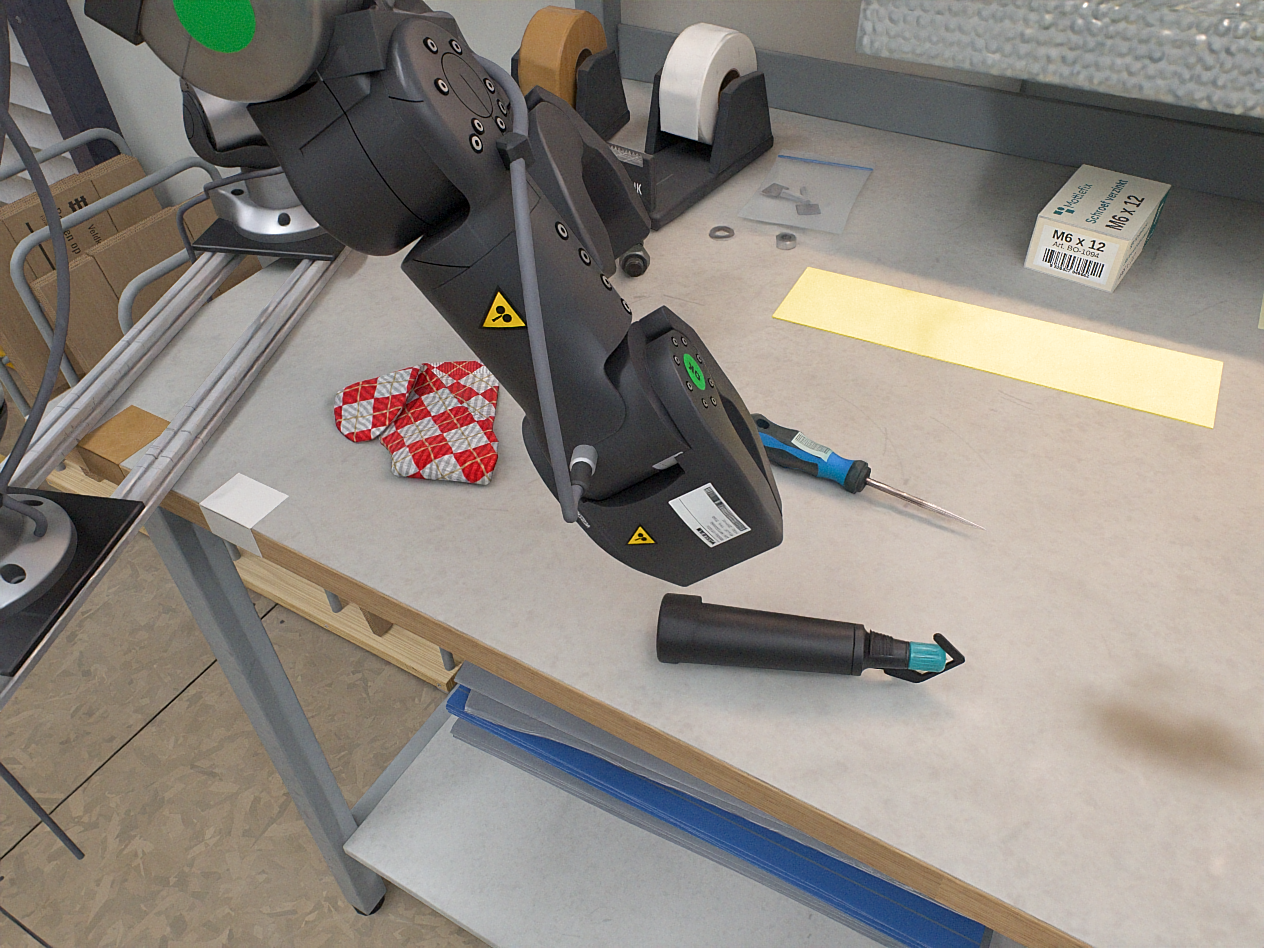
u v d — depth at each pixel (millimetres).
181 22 321
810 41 1074
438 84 346
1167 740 512
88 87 1781
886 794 494
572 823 1232
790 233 886
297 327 813
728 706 534
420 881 1184
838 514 638
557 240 390
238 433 715
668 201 916
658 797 1185
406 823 1239
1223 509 632
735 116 935
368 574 612
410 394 729
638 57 1151
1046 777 499
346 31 338
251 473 683
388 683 1631
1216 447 675
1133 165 948
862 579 597
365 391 720
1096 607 577
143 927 1353
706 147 997
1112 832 477
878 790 496
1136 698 531
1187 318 786
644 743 542
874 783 499
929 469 667
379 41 340
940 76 1026
